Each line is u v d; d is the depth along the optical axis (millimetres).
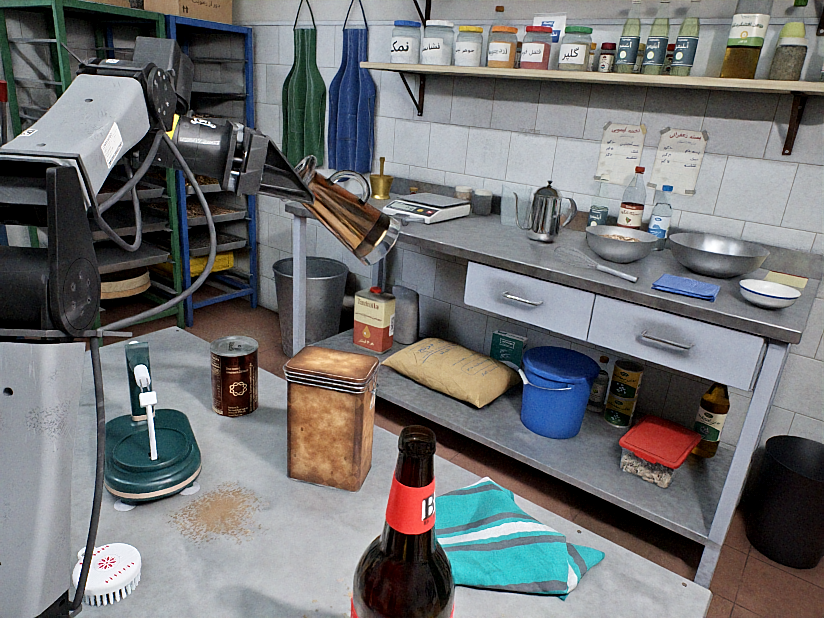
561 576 660
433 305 2805
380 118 2735
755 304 1509
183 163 596
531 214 2026
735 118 1876
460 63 2192
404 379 2419
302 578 654
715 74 1881
